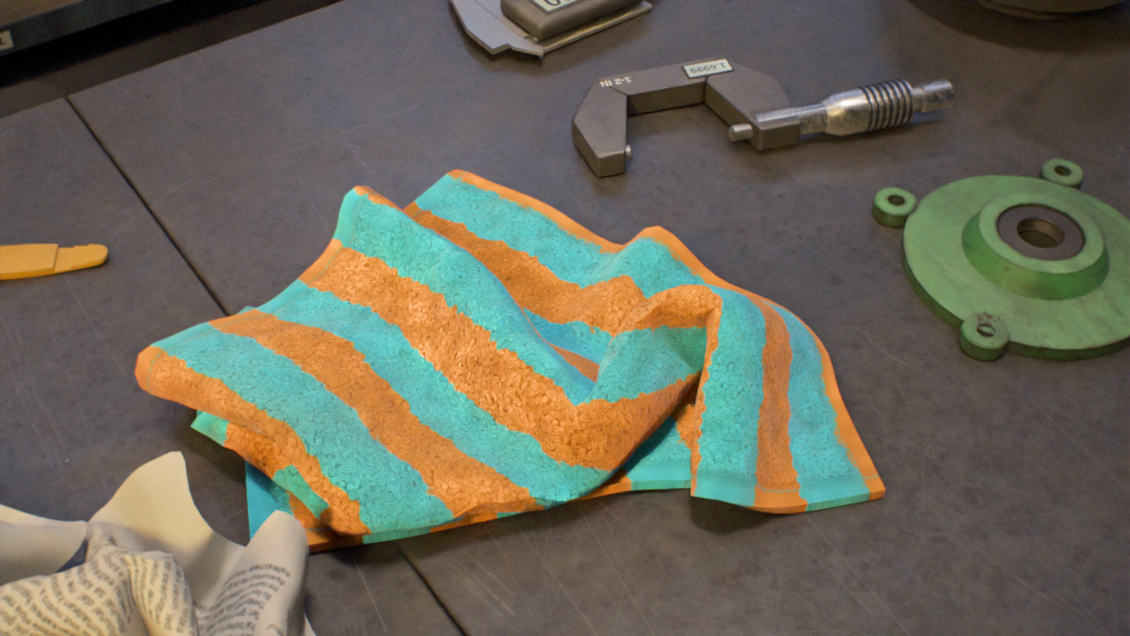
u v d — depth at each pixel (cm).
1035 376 47.9
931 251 51.4
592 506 43.6
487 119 58.1
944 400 47.0
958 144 57.3
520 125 57.9
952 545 42.7
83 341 48.5
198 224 53.0
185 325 49.1
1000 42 62.9
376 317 46.5
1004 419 46.4
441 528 42.6
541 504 42.1
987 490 44.2
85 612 32.4
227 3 231.0
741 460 42.1
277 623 35.8
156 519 39.4
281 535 38.4
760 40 62.7
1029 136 57.8
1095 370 48.1
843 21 64.0
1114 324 48.8
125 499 41.0
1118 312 49.2
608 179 55.4
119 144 56.6
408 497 40.8
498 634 40.2
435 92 59.5
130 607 33.3
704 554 42.3
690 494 44.0
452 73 60.5
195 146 56.5
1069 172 55.2
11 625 32.8
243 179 55.0
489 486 41.6
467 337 44.5
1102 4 62.0
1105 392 47.4
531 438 42.7
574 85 60.0
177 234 52.6
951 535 42.9
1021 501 43.9
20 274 50.6
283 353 43.6
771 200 54.5
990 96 59.8
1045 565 42.2
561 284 50.1
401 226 47.5
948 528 43.1
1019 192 52.3
